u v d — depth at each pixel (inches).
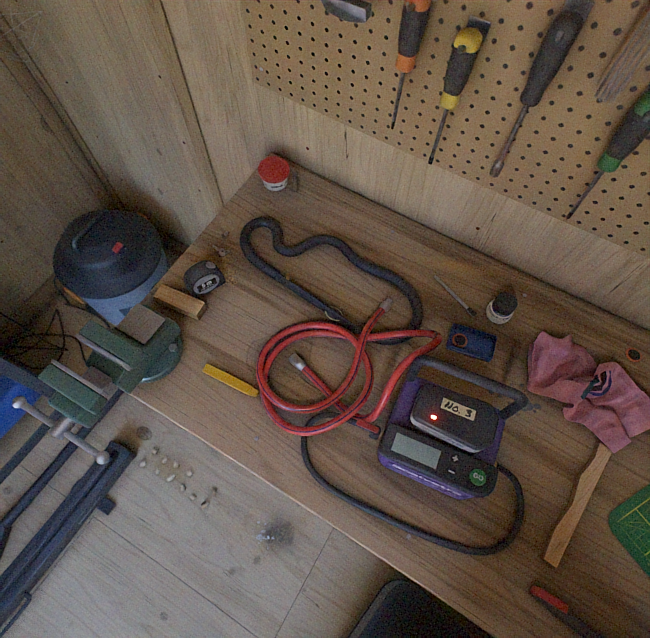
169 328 34.30
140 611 59.93
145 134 55.65
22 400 31.94
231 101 42.57
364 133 35.39
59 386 29.85
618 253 33.50
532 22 23.84
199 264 36.57
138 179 66.93
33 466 66.86
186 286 37.45
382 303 37.43
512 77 26.38
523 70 25.79
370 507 31.51
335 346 36.75
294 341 36.47
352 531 31.36
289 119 40.34
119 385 32.27
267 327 37.35
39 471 66.59
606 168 25.48
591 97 25.12
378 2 27.06
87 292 62.17
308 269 39.63
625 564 30.93
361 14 25.75
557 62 22.79
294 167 44.16
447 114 30.35
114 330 32.95
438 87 29.20
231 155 49.46
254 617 59.70
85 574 61.54
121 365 30.77
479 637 59.26
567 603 29.97
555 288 39.15
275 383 35.45
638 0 21.52
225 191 56.27
